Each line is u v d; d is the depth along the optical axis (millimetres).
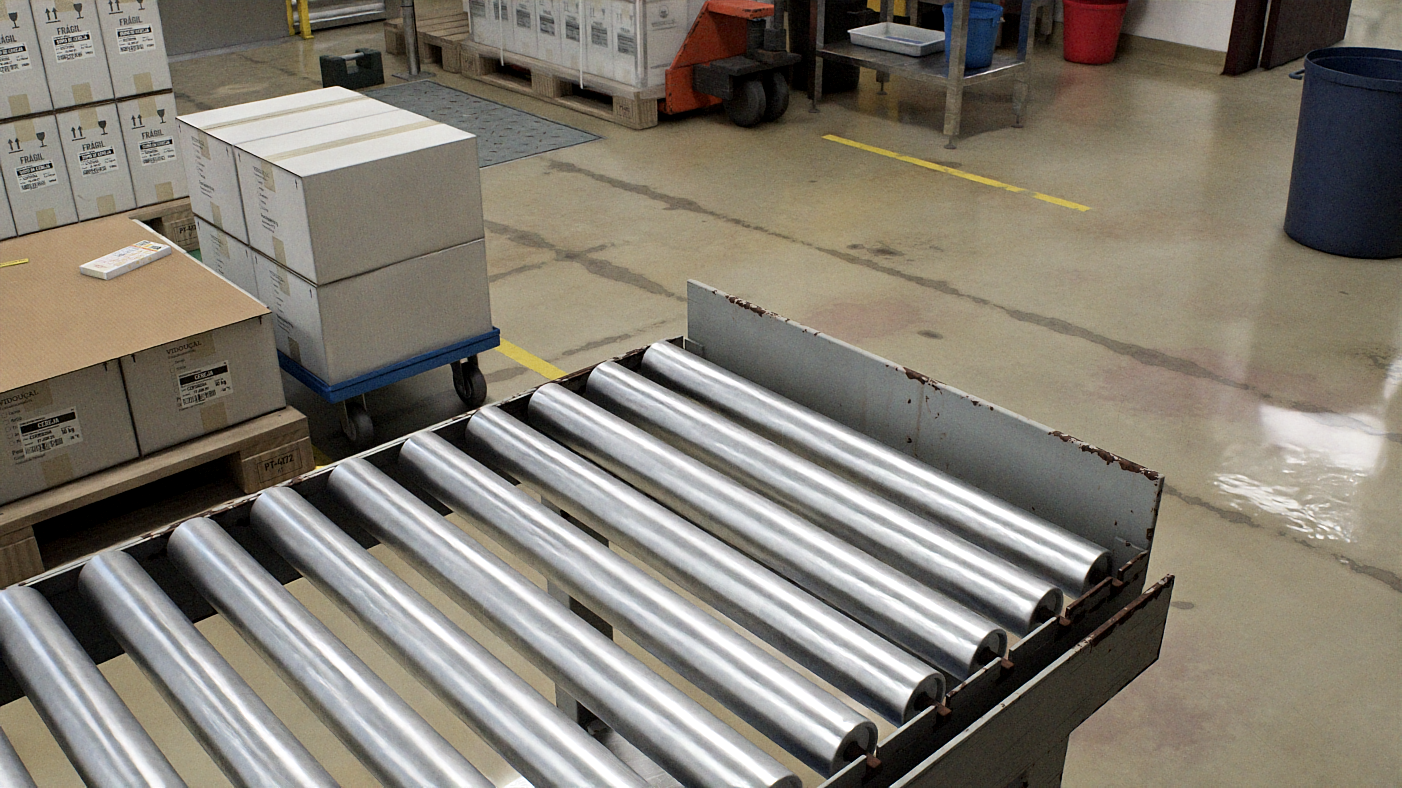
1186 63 5765
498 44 5416
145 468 2340
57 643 943
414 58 5564
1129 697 1996
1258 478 2581
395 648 968
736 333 1389
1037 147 4635
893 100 5222
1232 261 3641
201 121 2724
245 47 6139
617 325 3251
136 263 2610
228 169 2619
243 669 2059
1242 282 3502
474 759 1879
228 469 2527
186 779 1840
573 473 1164
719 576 1031
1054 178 4314
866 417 1280
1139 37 5899
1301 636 2128
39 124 3365
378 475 1158
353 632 2145
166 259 2658
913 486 1156
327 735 1923
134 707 1976
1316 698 1990
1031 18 4672
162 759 847
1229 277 3534
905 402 1233
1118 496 1082
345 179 2442
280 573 1189
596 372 1352
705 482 1149
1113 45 5784
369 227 2513
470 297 2738
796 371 1336
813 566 1052
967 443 1191
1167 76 5606
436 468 1182
